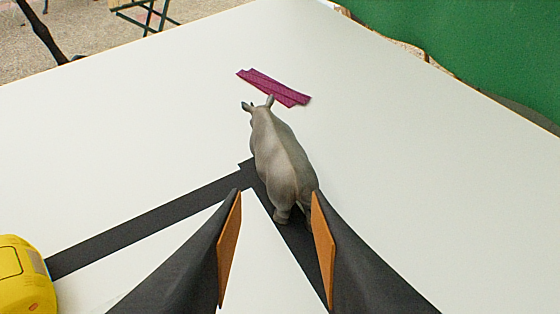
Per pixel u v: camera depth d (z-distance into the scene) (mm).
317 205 139
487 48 310
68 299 234
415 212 248
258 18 508
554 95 284
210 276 91
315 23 475
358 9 462
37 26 1698
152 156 325
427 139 297
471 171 268
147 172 311
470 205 247
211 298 93
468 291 206
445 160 279
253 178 290
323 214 129
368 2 433
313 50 425
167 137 342
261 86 380
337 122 327
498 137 289
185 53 460
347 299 83
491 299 202
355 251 94
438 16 352
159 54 467
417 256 225
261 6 538
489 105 317
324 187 274
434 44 371
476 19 307
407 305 69
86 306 229
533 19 268
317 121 331
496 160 272
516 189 252
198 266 86
